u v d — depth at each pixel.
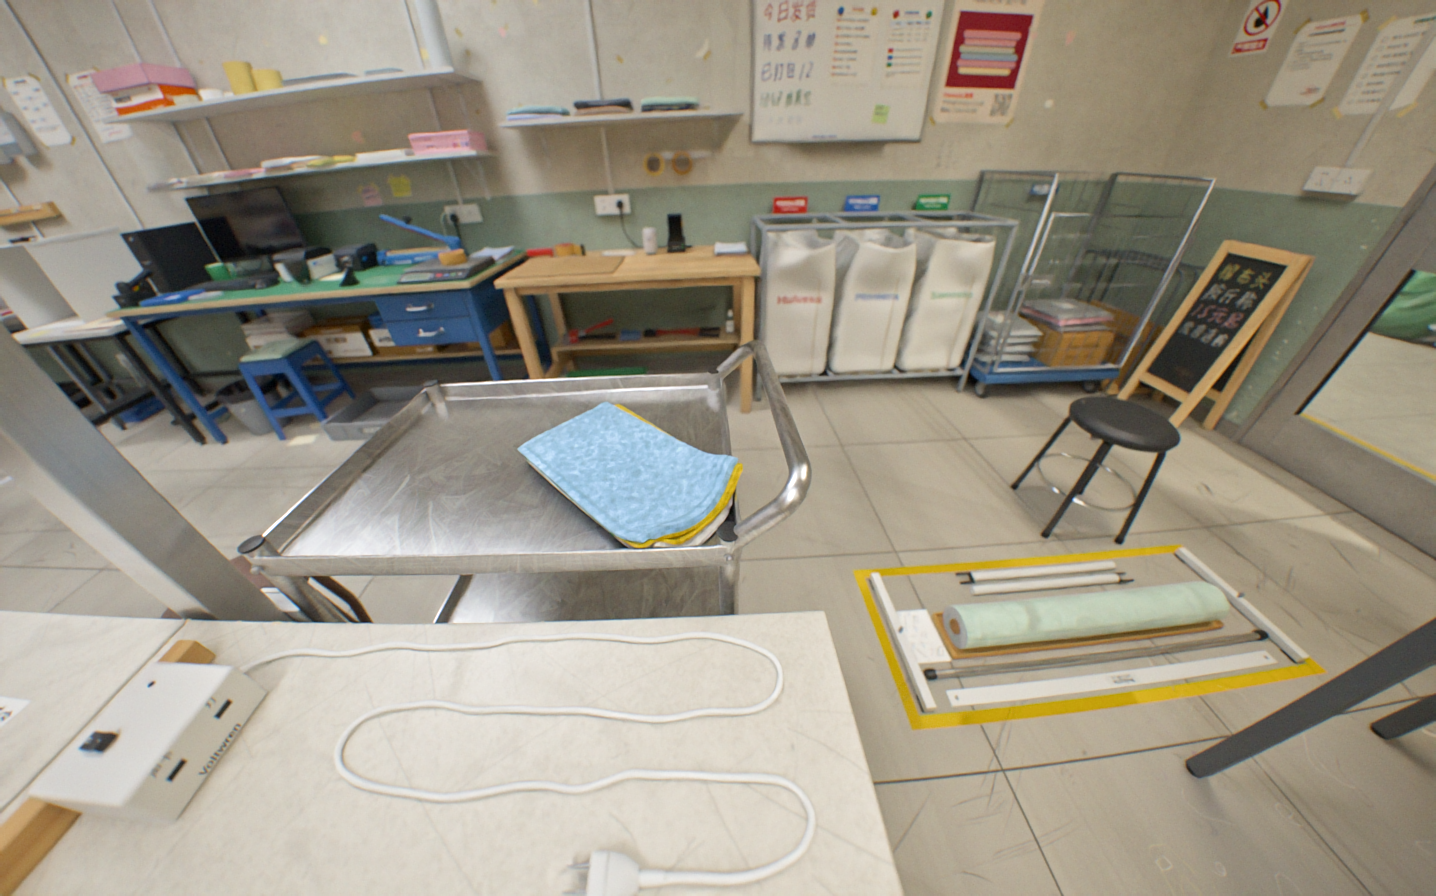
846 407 2.101
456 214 1.987
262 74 1.501
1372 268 1.262
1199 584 1.049
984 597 1.169
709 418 0.616
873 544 1.353
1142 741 0.836
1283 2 1.401
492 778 0.281
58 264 1.593
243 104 1.584
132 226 1.940
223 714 0.288
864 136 1.877
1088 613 1.004
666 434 0.536
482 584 0.754
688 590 0.735
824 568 1.282
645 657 0.356
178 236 1.750
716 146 1.887
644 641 0.364
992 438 1.829
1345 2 1.235
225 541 1.421
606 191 1.990
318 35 1.580
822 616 0.383
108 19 1.465
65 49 1.502
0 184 1.765
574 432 0.546
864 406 2.103
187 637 0.367
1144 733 0.849
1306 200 1.424
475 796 0.269
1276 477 1.519
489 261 1.752
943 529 1.395
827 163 1.949
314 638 0.371
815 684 0.332
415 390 2.256
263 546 0.380
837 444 1.834
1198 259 1.838
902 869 0.701
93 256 1.721
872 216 2.055
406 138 1.819
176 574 0.363
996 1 1.602
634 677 0.342
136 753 0.244
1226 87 1.642
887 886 0.229
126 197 1.860
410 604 1.205
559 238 2.106
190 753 0.263
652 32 1.648
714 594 0.726
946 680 0.982
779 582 1.245
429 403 0.679
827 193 2.026
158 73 1.471
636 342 2.179
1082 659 0.981
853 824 0.255
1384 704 0.830
